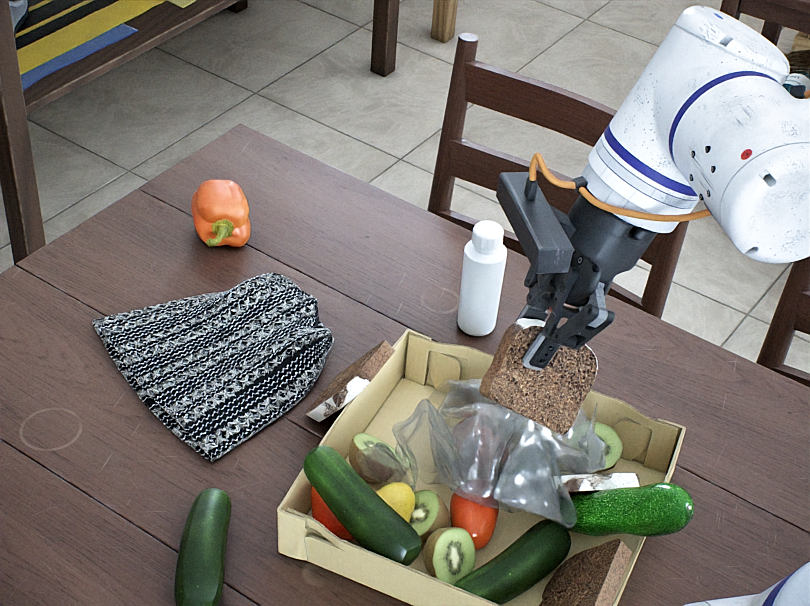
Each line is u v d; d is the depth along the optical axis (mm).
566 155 3280
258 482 1426
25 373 1530
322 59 3555
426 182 3159
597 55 3654
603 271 1170
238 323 1569
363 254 1732
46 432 1463
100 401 1503
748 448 1508
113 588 1313
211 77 3452
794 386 1590
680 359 1614
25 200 2571
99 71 2663
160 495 1405
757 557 1391
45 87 2591
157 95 3372
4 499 1390
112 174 3106
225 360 1533
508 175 1201
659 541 1398
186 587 1269
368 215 1796
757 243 992
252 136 1921
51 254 1693
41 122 3247
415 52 3611
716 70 1057
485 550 1371
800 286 1722
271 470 1440
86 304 1627
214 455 1440
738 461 1492
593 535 1345
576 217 1171
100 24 2780
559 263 1122
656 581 1359
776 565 1385
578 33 3739
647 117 1103
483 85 1885
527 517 1407
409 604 1318
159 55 3517
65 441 1455
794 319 1751
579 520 1341
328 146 3248
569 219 1180
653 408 1547
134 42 2739
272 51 3569
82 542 1353
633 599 1340
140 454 1446
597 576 1267
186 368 1526
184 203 1791
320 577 1336
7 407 1488
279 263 1707
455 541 1320
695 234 3065
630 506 1282
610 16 3823
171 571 1332
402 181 3156
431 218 1799
